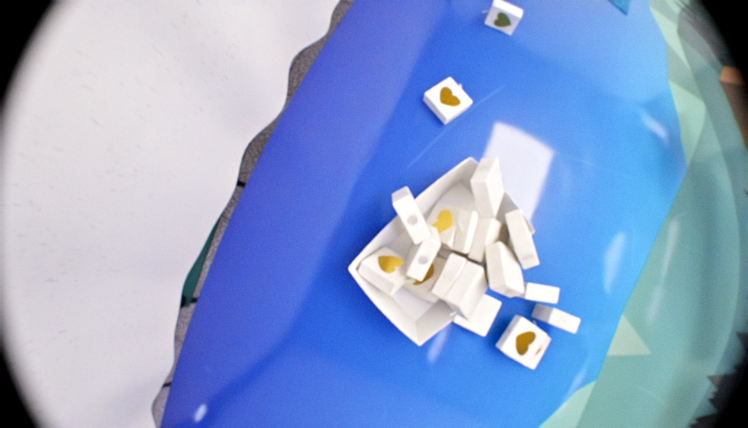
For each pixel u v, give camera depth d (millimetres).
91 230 176
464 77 388
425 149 378
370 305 360
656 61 402
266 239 367
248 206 370
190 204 297
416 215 277
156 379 318
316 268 364
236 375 350
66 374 170
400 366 353
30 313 132
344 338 356
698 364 347
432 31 396
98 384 208
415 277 305
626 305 359
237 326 356
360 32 395
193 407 344
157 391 339
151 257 269
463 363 353
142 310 281
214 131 297
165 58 185
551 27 401
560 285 362
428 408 348
